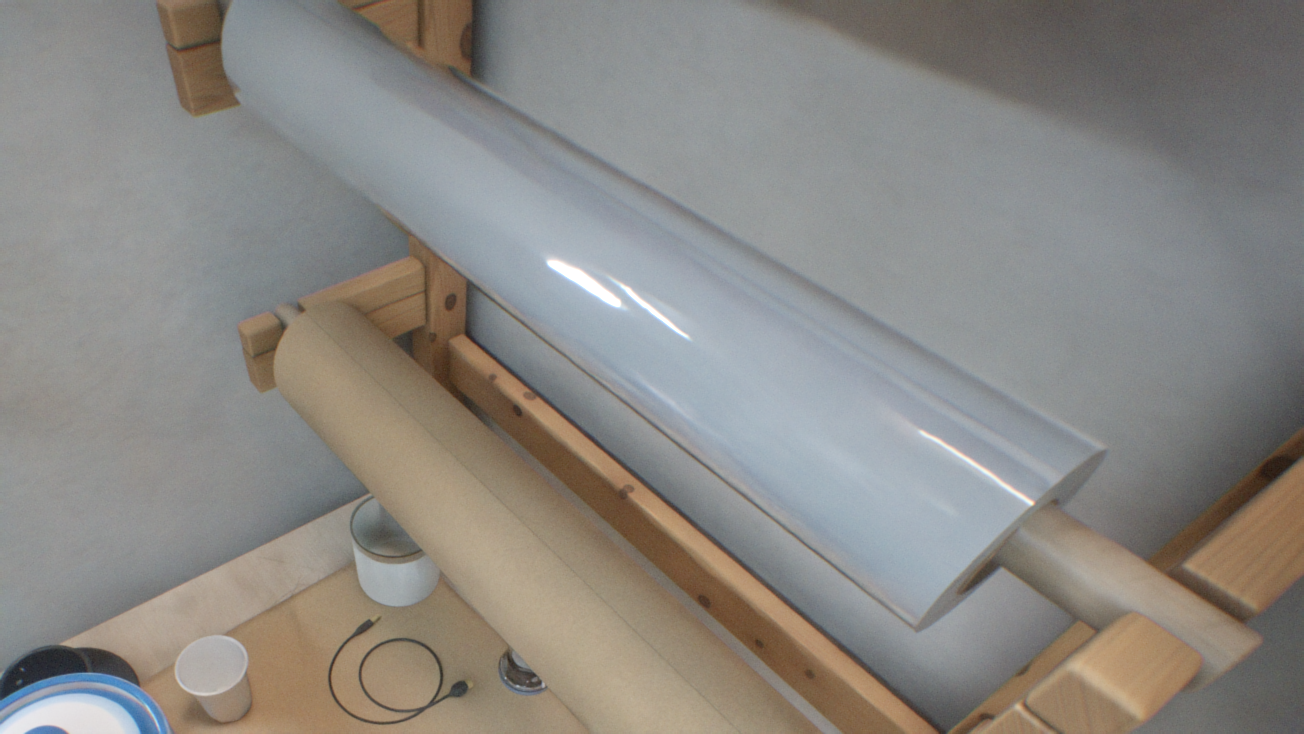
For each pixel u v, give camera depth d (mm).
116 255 650
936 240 424
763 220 502
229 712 768
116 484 805
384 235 785
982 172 391
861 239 457
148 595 940
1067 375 404
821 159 453
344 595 880
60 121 564
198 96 533
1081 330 389
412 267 741
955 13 369
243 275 727
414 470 568
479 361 793
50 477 756
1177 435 378
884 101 412
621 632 473
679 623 474
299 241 736
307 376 640
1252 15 296
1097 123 347
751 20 448
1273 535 241
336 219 743
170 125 607
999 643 510
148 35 559
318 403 635
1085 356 393
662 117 526
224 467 872
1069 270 381
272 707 799
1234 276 334
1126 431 395
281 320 707
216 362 774
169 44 517
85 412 730
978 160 390
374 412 595
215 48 519
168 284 692
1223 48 306
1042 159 369
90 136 581
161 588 945
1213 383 357
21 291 627
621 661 469
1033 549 249
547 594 499
